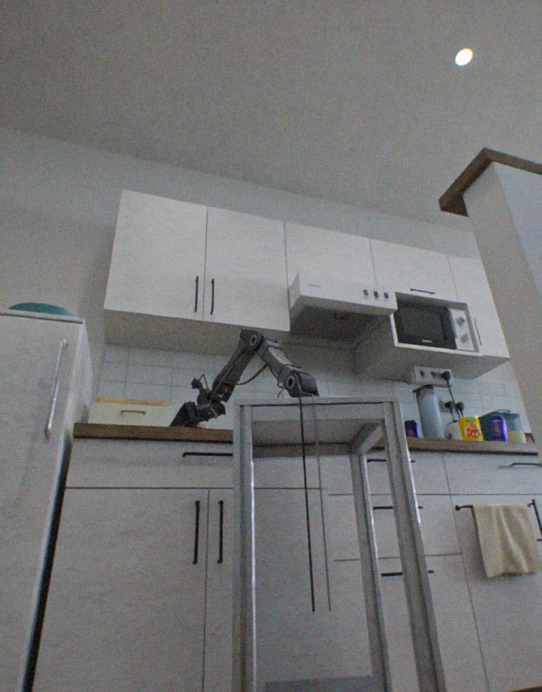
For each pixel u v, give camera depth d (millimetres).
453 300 2329
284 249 2192
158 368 2060
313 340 2334
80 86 2172
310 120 2397
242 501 893
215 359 2173
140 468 1294
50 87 2170
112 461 1277
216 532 1287
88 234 2247
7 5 1848
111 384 1958
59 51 2021
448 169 2747
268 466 1420
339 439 1299
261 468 1410
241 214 2198
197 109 2310
